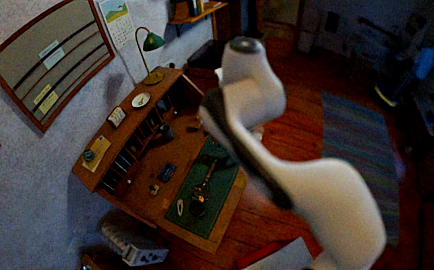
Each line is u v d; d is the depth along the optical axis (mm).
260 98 287
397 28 1402
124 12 635
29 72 316
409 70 1185
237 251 1212
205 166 887
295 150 1721
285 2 3327
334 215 161
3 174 267
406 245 732
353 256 126
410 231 800
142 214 752
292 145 1762
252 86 292
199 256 1210
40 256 391
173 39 1104
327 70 2588
